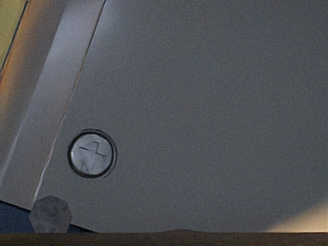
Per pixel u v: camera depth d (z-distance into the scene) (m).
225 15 0.091
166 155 0.088
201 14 0.090
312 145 0.092
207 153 0.089
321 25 0.094
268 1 0.093
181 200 0.088
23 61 0.087
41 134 0.086
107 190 0.086
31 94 0.086
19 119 0.086
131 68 0.087
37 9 0.089
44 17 0.088
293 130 0.092
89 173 0.085
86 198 0.085
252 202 0.090
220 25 0.091
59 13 0.088
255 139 0.090
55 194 0.084
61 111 0.087
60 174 0.084
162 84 0.088
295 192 0.091
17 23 0.106
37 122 0.086
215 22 0.091
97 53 0.087
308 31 0.093
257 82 0.091
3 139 0.085
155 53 0.088
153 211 0.087
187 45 0.089
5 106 0.086
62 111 0.087
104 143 0.086
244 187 0.090
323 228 0.092
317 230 0.091
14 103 0.086
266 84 0.091
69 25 0.088
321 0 0.094
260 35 0.092
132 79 0.087
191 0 0.090
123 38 0.088
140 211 0.086
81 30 0.088
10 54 0.092
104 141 0.086
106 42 0.087
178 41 0.089
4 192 0.085
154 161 0.087
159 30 0.089
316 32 0.094
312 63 0.093
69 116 0.085
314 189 0.092
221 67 0.090
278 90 0.092
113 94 0.087
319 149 0.092
